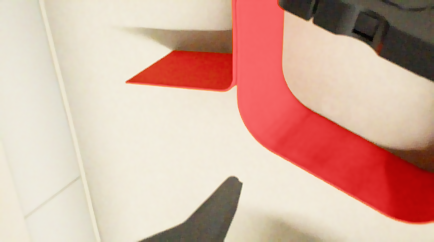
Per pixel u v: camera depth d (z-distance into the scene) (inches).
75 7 19.74
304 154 15.84
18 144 20.35
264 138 15.91
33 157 20.89
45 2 20.26
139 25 18.83
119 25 19.19
